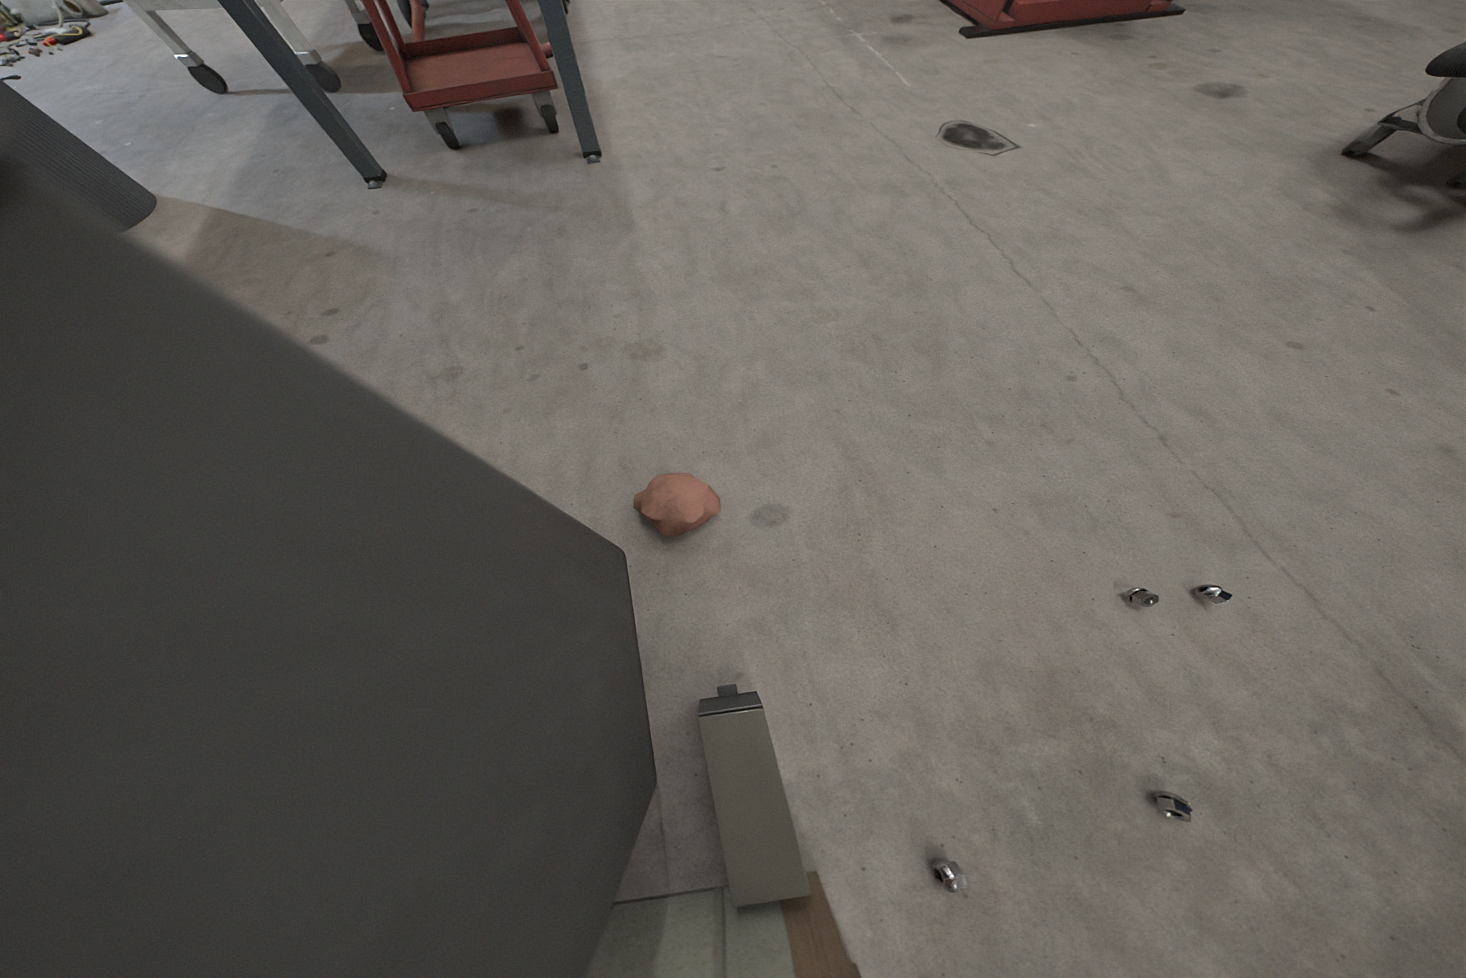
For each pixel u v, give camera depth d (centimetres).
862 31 119.2
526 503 24.0
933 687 42.6
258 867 7.7
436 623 14.1
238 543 8.7
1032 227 75.7
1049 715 41.1
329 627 10.2
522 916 15.0
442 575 15.0
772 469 55.0
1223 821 36.9
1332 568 46.3
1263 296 65.5
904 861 36.5
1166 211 76.2
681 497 47.6
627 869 37.1
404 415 15.1
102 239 7.6
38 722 5.7
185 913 6.7
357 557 11.5
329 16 144.2
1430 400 55.6
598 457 57.0
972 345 63.4
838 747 40.6
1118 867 35.8
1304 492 50.5
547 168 92.2
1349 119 87.6
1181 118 90.6
